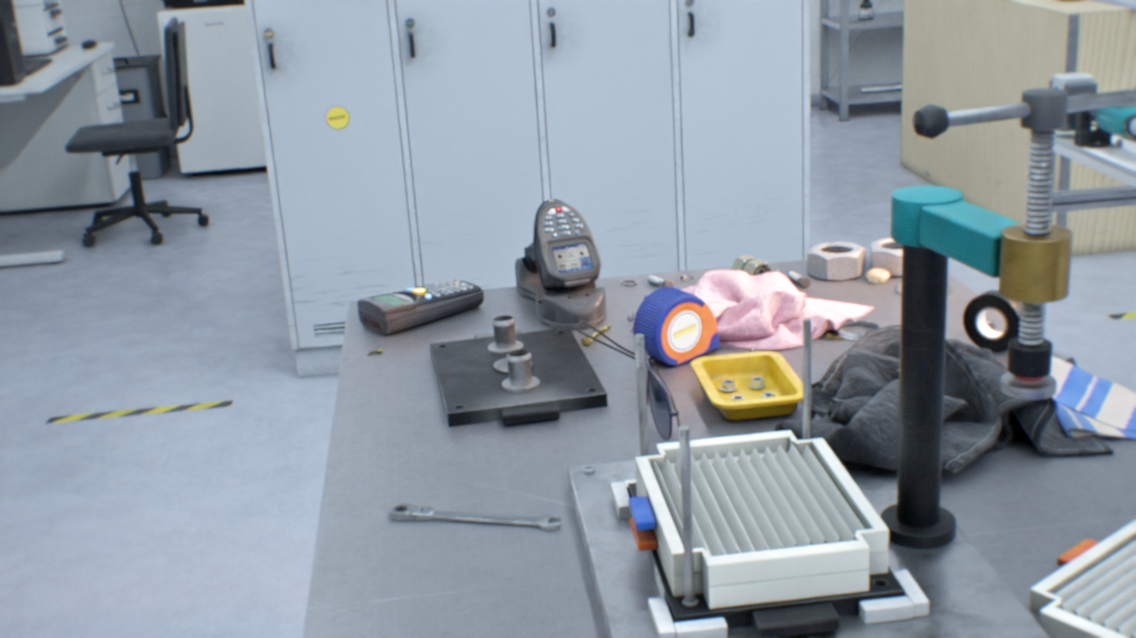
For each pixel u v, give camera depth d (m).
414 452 1.335
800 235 4.091
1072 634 0.949
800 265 1.849
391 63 3.788
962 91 5.448
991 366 1.301
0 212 6.358
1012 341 0.896
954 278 1.754
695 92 3.913
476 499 1.228
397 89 3.813
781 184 4.032
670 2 3.822
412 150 3.873
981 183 5.344
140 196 5.842
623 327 1.650
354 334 1.686
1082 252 4.774
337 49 3.759
